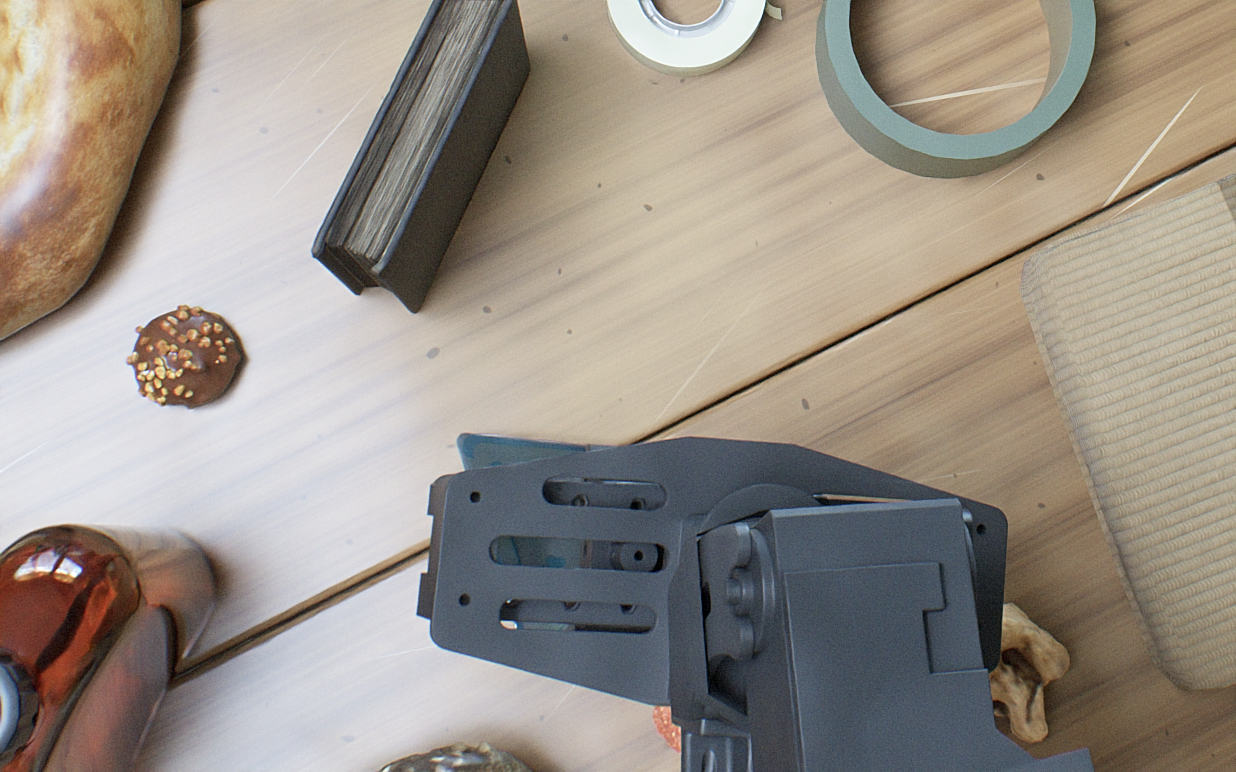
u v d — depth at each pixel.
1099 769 0.942
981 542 0.741
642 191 0.961
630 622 0.721
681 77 0.970
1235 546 0.921
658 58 0.951
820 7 0.980
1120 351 0.929
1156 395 0.926
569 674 0.700
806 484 0.727
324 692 0.919
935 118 0.977
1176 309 0.934
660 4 0.974
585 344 0.949
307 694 0.919
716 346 0.954
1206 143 0.986
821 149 0.971
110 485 0.925
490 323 0.947
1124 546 0.926
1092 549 0.955
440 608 0.692
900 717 0.593
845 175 0.970
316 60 0.957
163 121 0.948
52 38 0.898
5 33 0.902
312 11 0.960
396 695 0.922
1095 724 0.944
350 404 0.937
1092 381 0.930
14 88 0.898
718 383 0.952
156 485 0.926
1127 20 0.991
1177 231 0.940
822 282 0.962
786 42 0.976
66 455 0.925
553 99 0.964
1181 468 0.924
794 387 0.954
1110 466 0.924
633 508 0.736
